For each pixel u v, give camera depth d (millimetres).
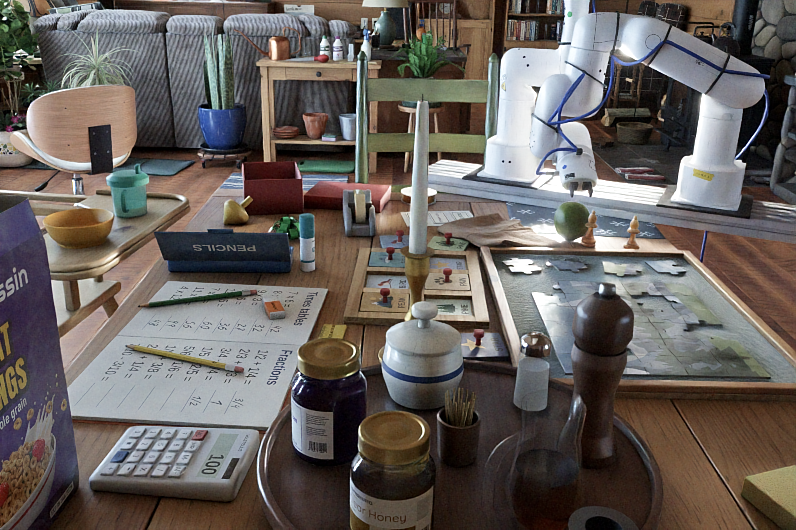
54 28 5121
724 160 1549
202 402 889
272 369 966
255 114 5345
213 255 1259
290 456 744
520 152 1710
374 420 626
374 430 613
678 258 1382
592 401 721
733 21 5325
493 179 1736
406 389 810
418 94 2249
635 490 707
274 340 1042
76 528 694
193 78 5242
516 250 1381
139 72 5227
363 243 1446
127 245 1404
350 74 4874
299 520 657
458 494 695
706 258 3674
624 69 7490
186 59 5191
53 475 693
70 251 1388
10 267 610
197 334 1054
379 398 849
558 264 1330
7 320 608
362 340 1071
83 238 1388
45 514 682
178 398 896
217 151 5047
